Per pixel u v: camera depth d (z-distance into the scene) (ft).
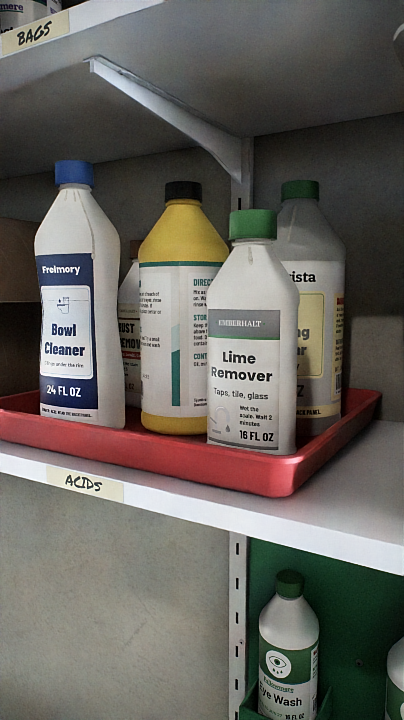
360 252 1.932
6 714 3.398
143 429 1.743
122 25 1.190
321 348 1.615
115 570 2.753
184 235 1.595
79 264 1.586
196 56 1.347
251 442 1.315
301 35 1.238
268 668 2.000
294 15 1.149
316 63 1.390
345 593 2.068
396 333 1.899
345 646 2.093
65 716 3.095
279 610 1.995
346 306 1.980
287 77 1.481
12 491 3.115
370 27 1.202
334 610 2.100
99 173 2.515
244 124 1.895
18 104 1.687
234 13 1.140
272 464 1.141
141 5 1.122
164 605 2.607
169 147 2.193
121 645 2.792
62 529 2.928
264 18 1.161
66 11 1.226
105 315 1.630
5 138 2.059
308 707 1.998
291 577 2.023
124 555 2.708
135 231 2.444
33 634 3.164
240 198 2.106
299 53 1.332
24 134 2.007
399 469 1.382
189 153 2.252
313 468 1.291
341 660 2.109
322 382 1.631
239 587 2.317
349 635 2.079
